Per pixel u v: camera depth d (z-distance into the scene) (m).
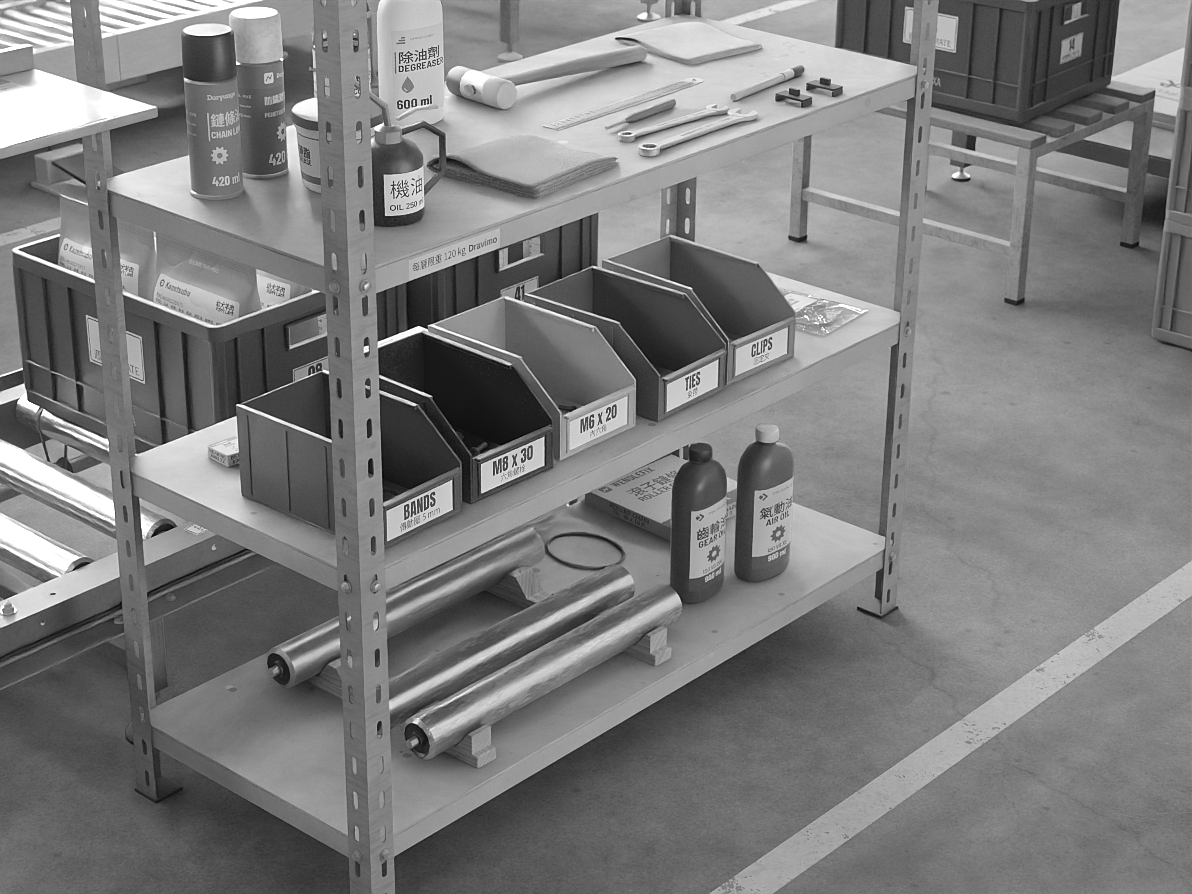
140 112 2.663
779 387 3.341
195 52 2.782
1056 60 4.949
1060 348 4.756
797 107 3.222
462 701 3.119
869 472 4.223
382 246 2.712
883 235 5.357
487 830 3.193
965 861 3.137
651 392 3.185
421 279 3.684
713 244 5.295
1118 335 4.821
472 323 3.237
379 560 2.798
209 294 3.436
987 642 3.669
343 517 2.767
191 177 2.862
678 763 3.348
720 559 3.533
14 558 3.314
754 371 3.351
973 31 4.911
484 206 2.841
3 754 3.358
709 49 3.455
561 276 3.874
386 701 2.882
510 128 3.126
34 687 3.526
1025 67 4.853
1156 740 3.415
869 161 5.846
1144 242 5.325
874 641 3.669
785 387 3.352
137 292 3.544
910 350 3.573
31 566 3.290
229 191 2.858
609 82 3.326
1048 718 3.467
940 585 3.838
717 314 3.487
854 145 5.963
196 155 2.839
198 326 3.350
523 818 3.220
